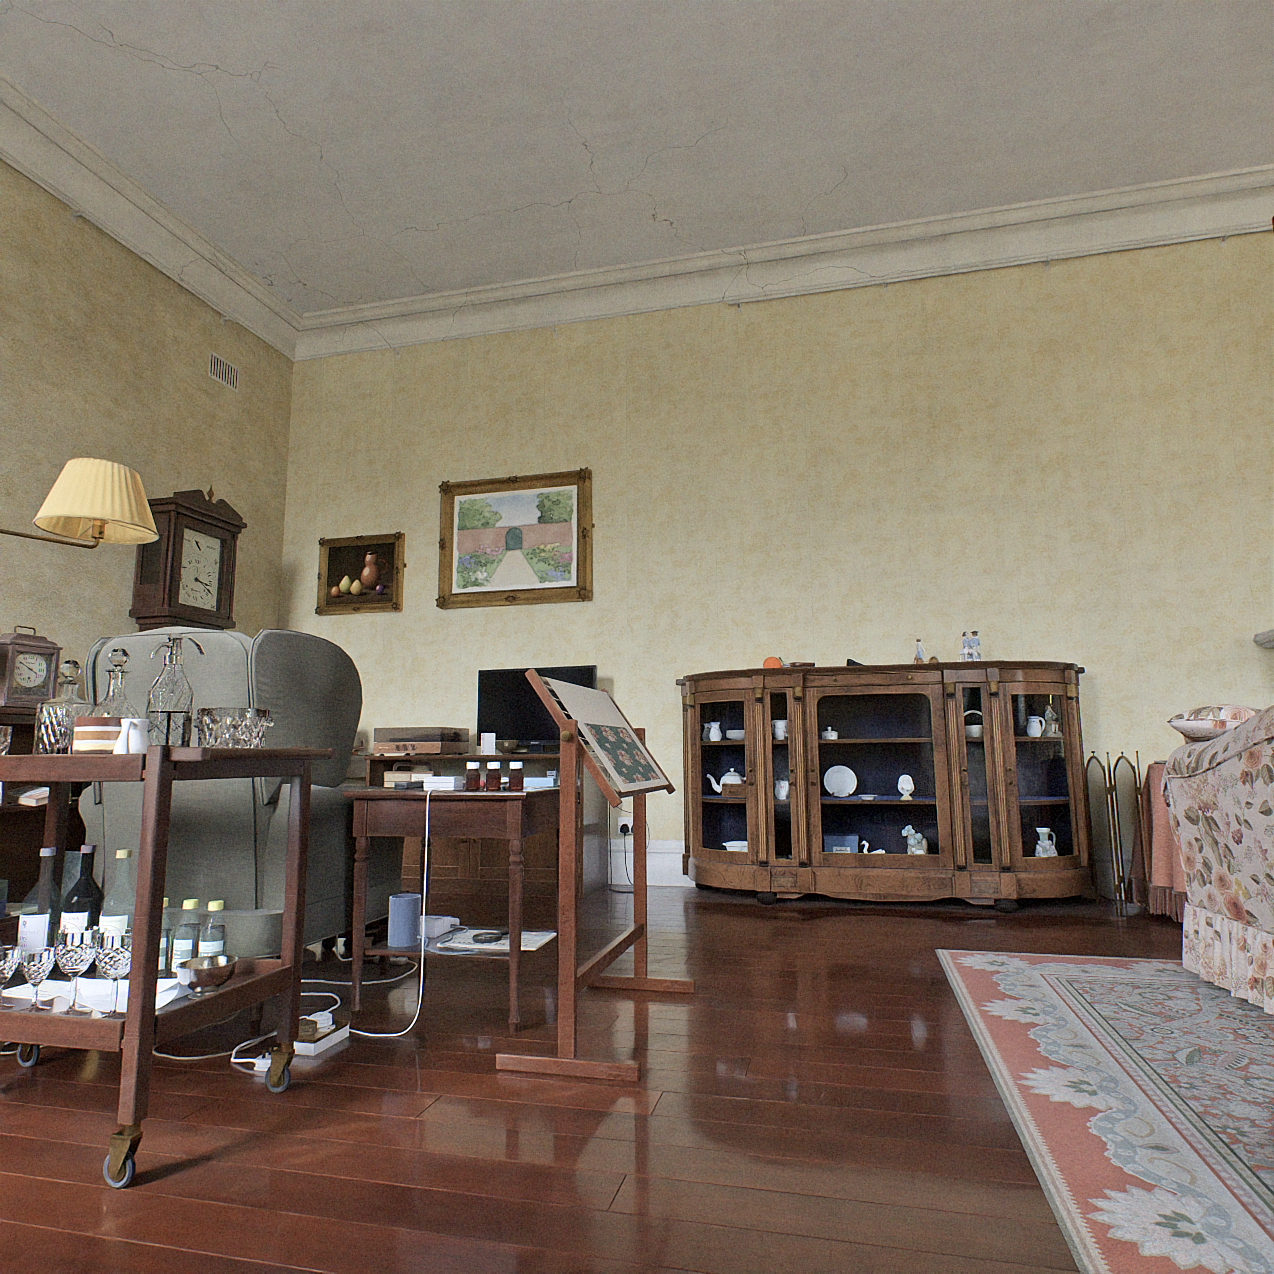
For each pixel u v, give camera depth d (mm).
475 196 4246
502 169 4052
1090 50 3392
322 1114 1648
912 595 4395
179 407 4591
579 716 2108
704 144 3897
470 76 3495
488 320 5233
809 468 4627
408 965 2815
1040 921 3453
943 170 4085
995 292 4515
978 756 4166
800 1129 1566
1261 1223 1233
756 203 4319
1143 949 2952
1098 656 4136
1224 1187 1335
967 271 4532
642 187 4189
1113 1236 1203
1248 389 4142
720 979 2607
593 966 2029
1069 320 4399
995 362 4462
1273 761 2121
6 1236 1236
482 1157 1468
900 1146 1494
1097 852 3782
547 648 4853
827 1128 1569
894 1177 1385
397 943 2295
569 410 5037
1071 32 3306
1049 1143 1490
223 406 4924
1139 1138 1506
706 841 4433
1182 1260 1145
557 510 4937
